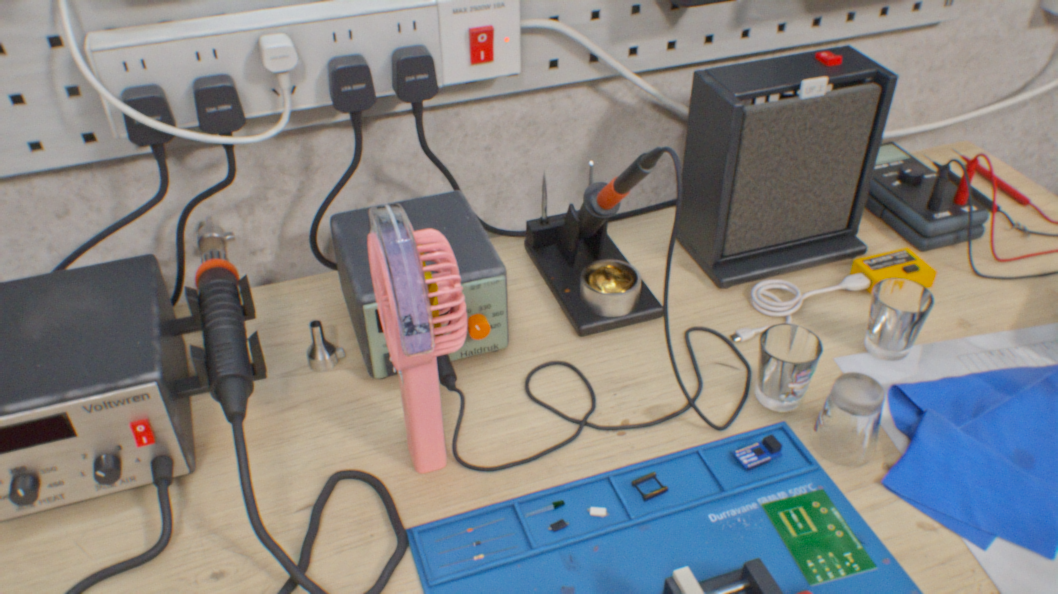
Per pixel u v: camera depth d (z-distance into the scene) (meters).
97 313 0.660
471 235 0.762
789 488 0.657
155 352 0.626
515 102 0.855
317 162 0.823
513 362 0.773
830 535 0.623
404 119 0.826
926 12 0.929
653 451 0.691
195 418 0.725
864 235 0.917
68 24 0.643
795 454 0.683
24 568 0.615
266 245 0.856
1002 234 0.915
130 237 0.805
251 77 0.701
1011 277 0.852
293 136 0.800
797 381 0.693
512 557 0.609
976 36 1.000
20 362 0.619
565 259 0.863
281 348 0.791
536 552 0.612
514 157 0.891
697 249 0.866
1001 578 0.598
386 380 0.757
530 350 0.785
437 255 0.566
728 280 0.837
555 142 0.897
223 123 0.694
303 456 0.692
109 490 0.651
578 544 0.621
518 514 0.638
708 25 0.851
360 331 0.725
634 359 0.774
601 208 0.769
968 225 0.845
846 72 0.790
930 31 0.973
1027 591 0.591
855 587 0.592
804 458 0.680
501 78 0.811
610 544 0.621
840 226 0.878
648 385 0.749
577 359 0.775
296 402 0.738
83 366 0.615
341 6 0.706
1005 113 1.089
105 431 0.619
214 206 0.814
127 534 0.637
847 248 0.872
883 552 0.613
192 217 0.814
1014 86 1.067
